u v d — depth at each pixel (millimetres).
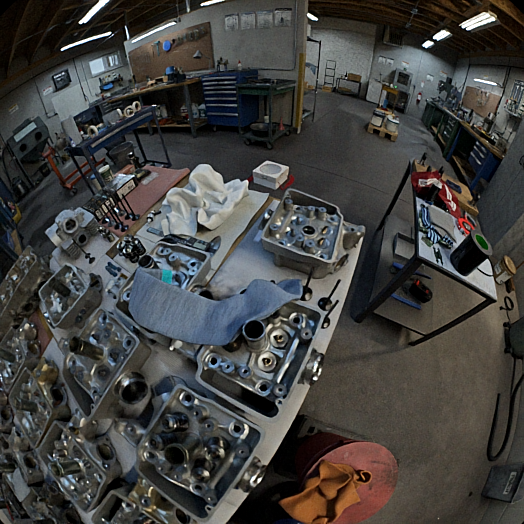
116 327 313
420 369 945
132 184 649
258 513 559
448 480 474
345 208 1704
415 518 372
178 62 2228
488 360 873
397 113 4463
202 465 187
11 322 295
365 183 1947
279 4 1146
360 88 4877
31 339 319
